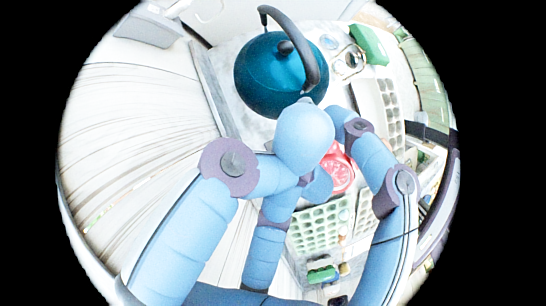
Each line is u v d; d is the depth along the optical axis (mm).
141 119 88
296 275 531
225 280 126
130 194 65
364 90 234
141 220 68
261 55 152
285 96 197
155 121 108
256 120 324
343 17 135
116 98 52
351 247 478
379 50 113
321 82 179
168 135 127
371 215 371
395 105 198
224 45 242
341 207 366
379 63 148
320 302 485
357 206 382
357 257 535
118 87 50
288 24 69
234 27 228
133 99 74
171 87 137
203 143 198
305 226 421
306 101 195
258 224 63
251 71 177
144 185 82
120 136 63
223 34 249
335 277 431
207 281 99
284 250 434
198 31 188
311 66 96
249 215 283
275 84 179
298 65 150
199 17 129
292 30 72
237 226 219
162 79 117
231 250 172
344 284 534
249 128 334
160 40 79
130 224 56
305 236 428
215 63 269
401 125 212
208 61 249
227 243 170
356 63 154
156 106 110
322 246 466
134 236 55
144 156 89
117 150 59
